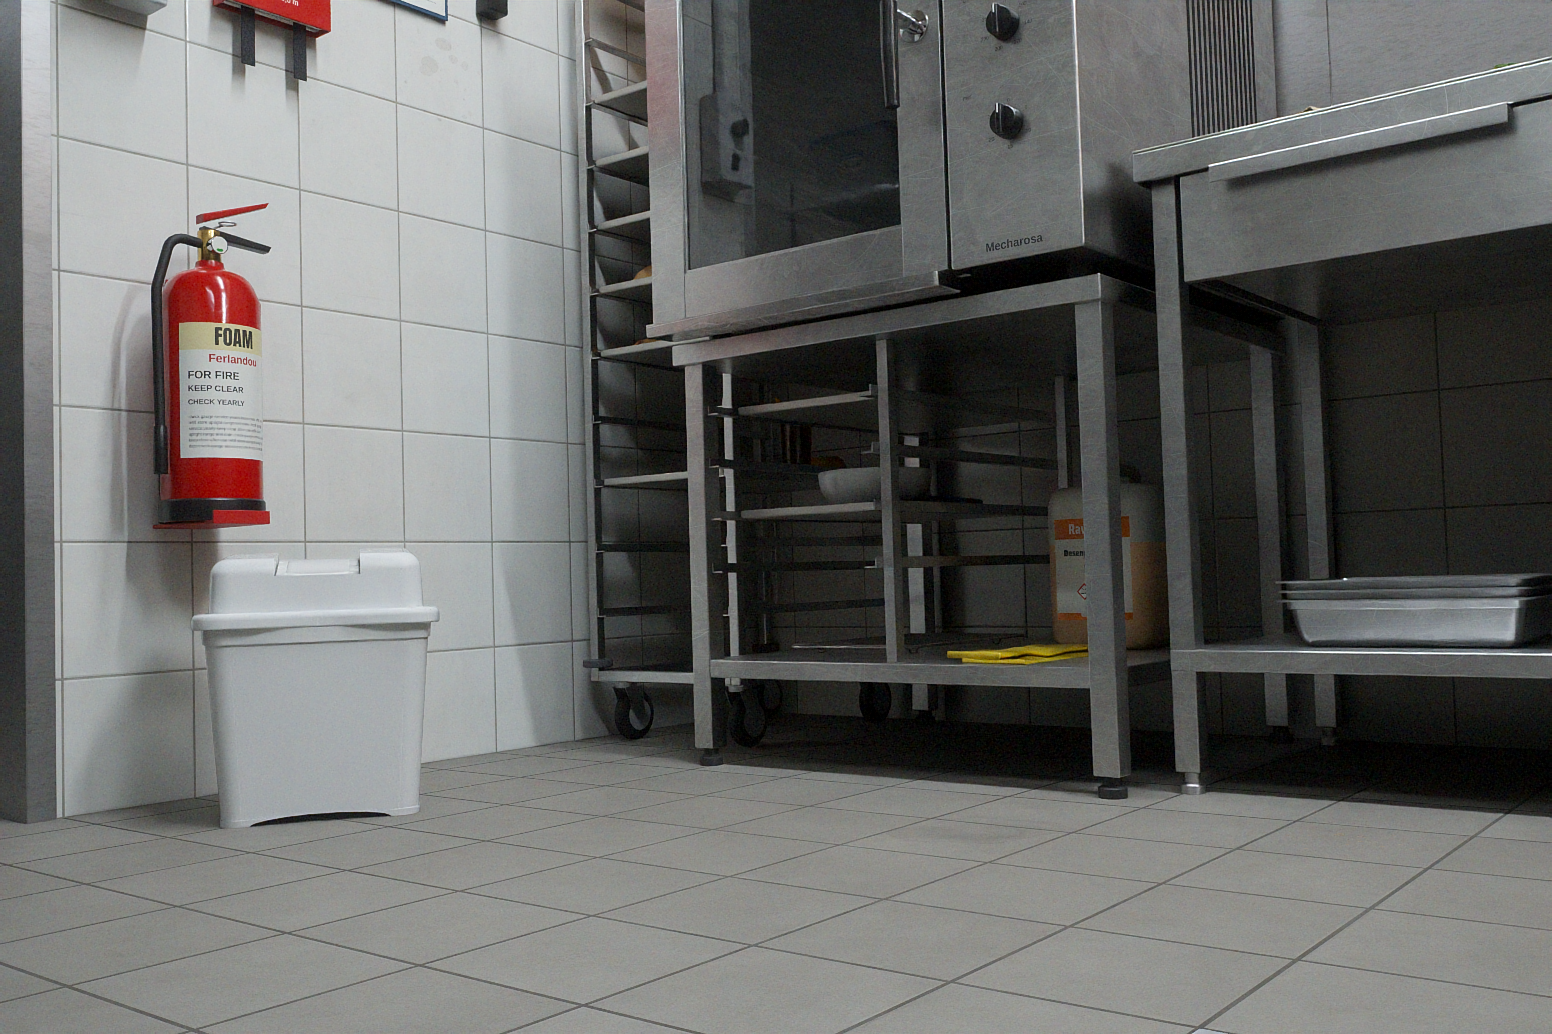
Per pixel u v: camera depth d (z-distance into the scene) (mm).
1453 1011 978
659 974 1129
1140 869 1464
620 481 2753
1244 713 2558
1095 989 1054
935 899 1358
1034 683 1983
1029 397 2844
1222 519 2589
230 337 2075
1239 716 2564
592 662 2752
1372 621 1850
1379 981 1052
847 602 2864
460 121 2651
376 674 1944
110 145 2122
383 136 2512
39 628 2004
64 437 2047
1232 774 2100
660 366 2921
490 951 1215
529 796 2091
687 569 3086
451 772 2386
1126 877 1429
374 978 1142
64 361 2052
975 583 2917
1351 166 1778
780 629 3241
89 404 2078
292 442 2339
